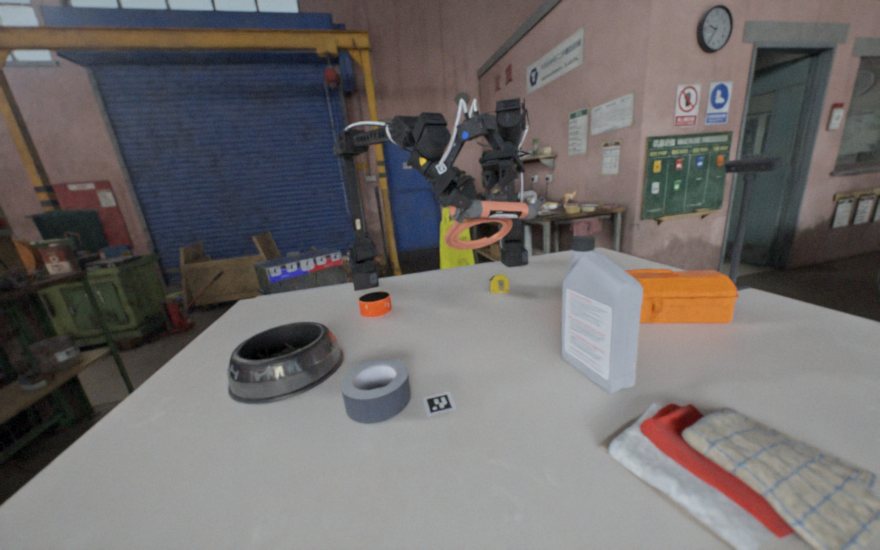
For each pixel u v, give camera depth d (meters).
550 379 0.617
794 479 0.361
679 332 0.742
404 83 5.147
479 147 5.706
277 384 0.621
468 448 0.477
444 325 0.886
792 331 0.705
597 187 3.074
